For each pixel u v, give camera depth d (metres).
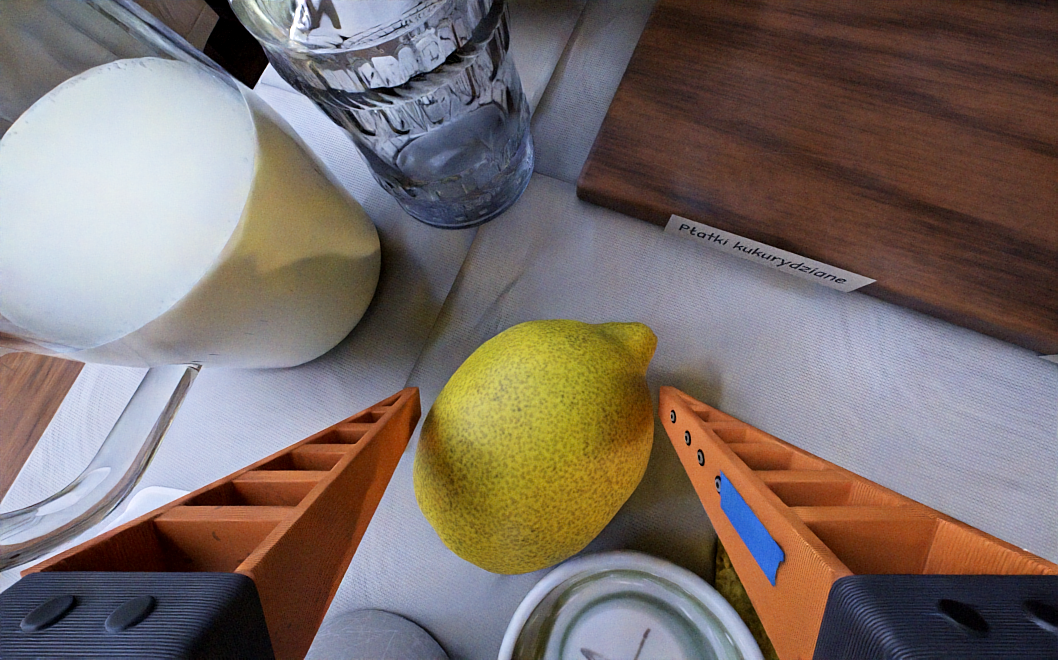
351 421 0.103
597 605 0.150
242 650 0.052
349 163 0.216
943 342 0.165
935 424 0.159
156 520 0.066
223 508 0.068
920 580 0.052
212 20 0.924
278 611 0.059
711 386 0.171
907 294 0.157
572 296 0.186
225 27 1.132
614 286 0.185
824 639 0.055
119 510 0.189
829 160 0.170
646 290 0.183
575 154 0.202
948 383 0.161
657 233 0.188
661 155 0.179
